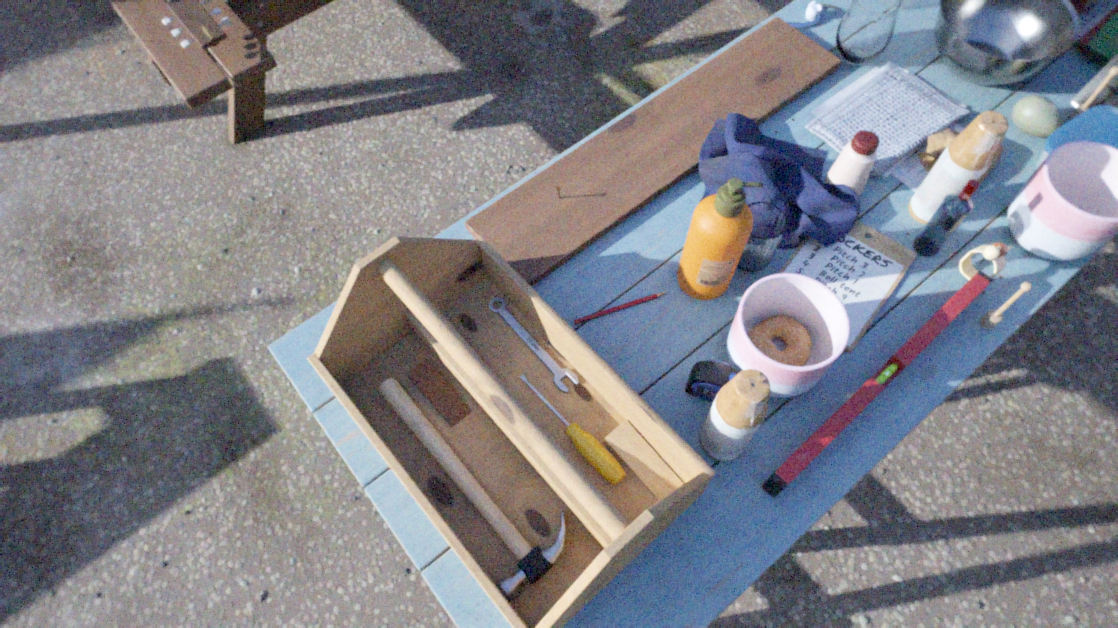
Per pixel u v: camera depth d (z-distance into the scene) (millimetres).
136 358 1890
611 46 2378
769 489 902
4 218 2128
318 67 2381
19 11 2572
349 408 884
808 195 1091
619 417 961
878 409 962
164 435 1785
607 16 2448
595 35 2406
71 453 1771
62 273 2027
